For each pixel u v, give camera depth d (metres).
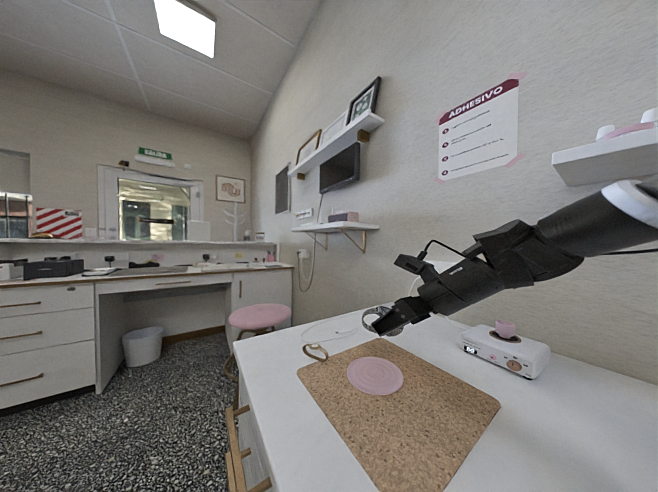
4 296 0.831
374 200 0.843
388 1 0.777
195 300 1.603
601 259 0.365
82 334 0.961
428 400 0.279
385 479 0.185
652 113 0.273
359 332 0.492
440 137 0.609
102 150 2.079
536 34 0.435
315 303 1.284
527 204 0.448
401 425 0.240
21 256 1.120
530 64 0.443
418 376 0.329
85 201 2.028
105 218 2.129
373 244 0.849
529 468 0.198
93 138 2.039
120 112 2.141
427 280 0.263
